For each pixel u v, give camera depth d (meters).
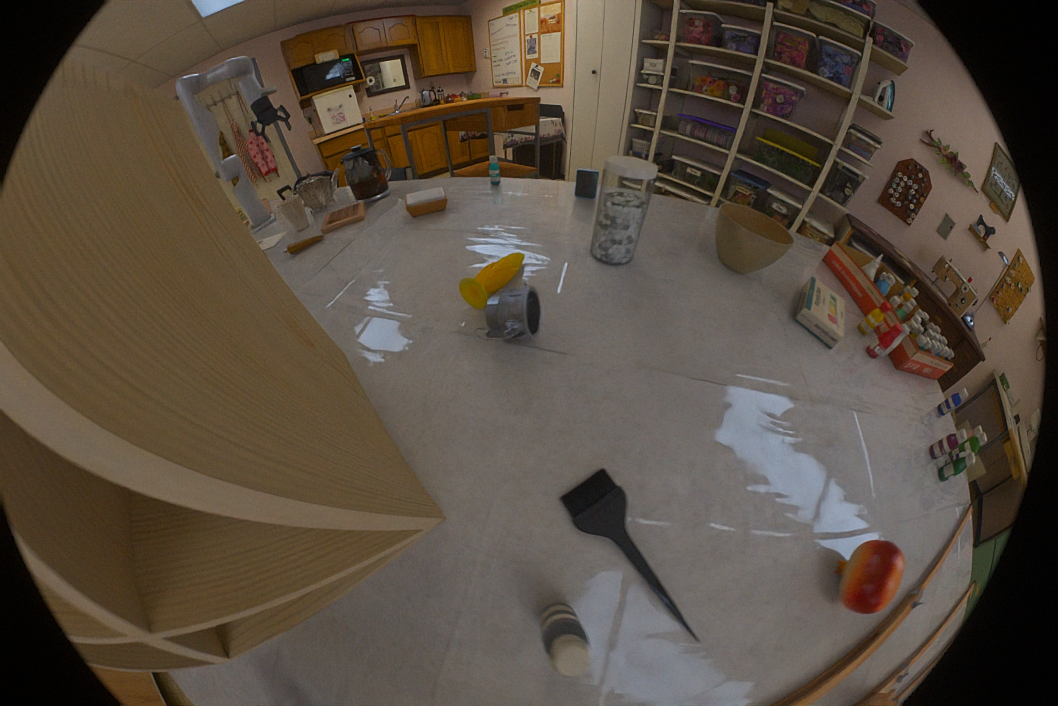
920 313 0.269
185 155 0.095
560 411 0.326
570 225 0.621
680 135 1.406
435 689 0.138
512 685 0.143
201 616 0.058
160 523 0.080
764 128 1.094
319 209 0.884
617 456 0.285
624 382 0.345
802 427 0.270
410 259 0.562
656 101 1.555
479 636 0.176
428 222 0.676
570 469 0.280
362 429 0.222
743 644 0.130
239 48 1.062
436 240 0.607
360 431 0.212
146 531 0.068
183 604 0.055
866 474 0.199
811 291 0.396
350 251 0.615
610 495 0.252
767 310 0.418
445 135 1.544
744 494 0.235
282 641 0.144
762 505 0.222
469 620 0.187
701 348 0.372
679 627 0.161
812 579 0.148
